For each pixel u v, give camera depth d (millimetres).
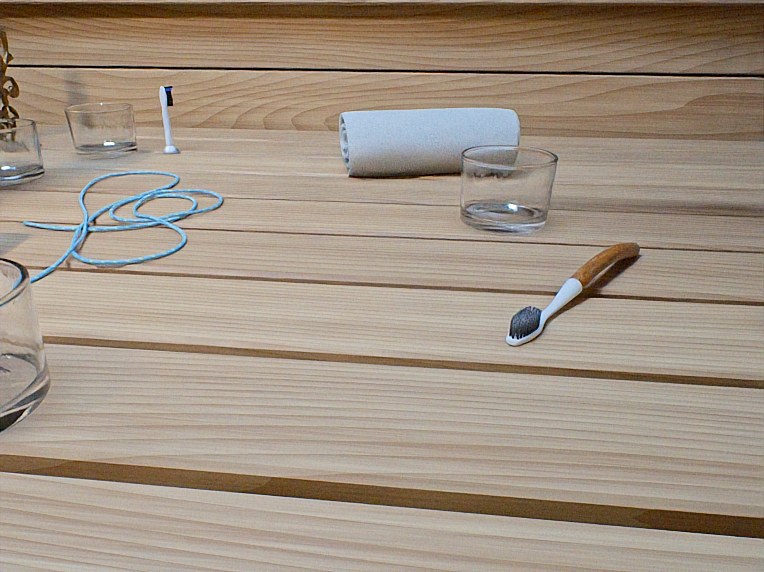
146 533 203
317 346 319
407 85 893
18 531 203
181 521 207
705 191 606
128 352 312
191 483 238
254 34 886
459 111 649
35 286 387
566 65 856
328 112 923
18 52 937
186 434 251
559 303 352
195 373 293
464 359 310
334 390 281
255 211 538
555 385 285
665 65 842
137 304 363
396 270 414
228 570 189
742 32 813
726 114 860
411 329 336
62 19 908
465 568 190
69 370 296
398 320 346
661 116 871
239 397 275
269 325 339
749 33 813
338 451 241
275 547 197
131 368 297
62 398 274
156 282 394
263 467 233
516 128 646
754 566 191
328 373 294
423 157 636
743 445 246
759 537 218
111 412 264
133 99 949
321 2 830
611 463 235
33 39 926
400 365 315
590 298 374
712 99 854
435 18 849
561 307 354
